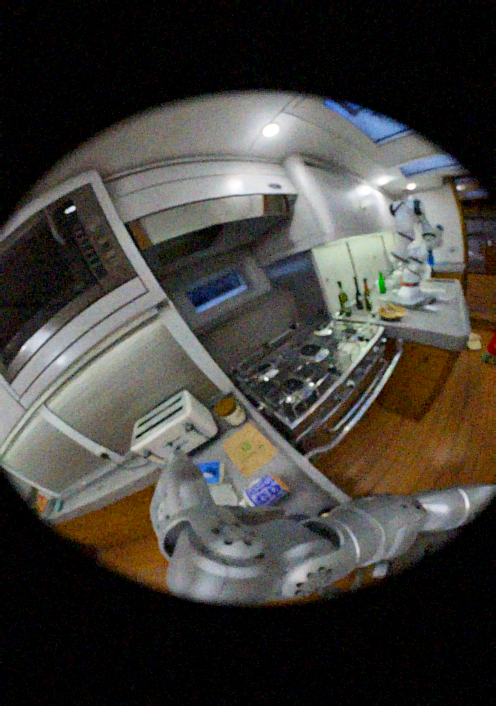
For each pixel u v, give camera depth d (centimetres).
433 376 57.7
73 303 23.2
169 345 57.2
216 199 37.2
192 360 63.5
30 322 16.6
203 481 10.3
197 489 8.8
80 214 15.7
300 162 36.7
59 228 14.0
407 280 69.7
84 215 16.5
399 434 81.5
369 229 73.1
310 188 45.4
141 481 43.3
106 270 25.6
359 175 55.1
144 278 31.4
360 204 63.2
